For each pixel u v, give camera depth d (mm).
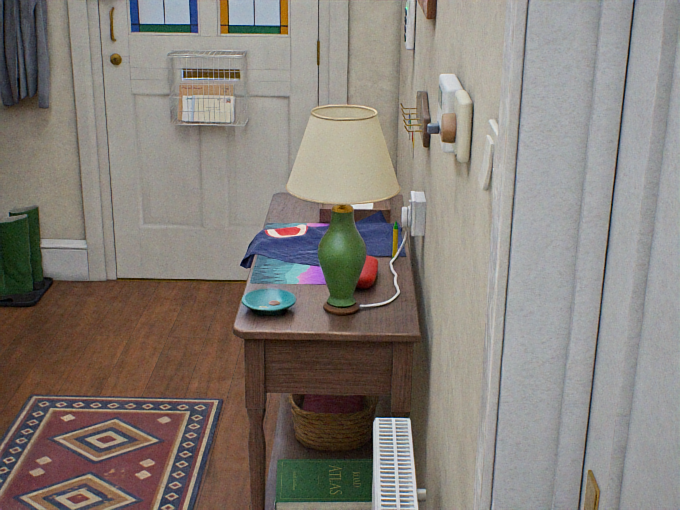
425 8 2300
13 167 4389
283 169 4369
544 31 974
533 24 972
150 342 3925
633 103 951
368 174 2023
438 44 2106
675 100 869
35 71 4128
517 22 977
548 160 1017
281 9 4147
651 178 910
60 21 4168
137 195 4420
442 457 1824
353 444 2829
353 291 2190
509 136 1016
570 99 995
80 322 4100
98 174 4377
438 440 1918
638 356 967
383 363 2158
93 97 4269
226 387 3575
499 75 1168
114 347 3879
